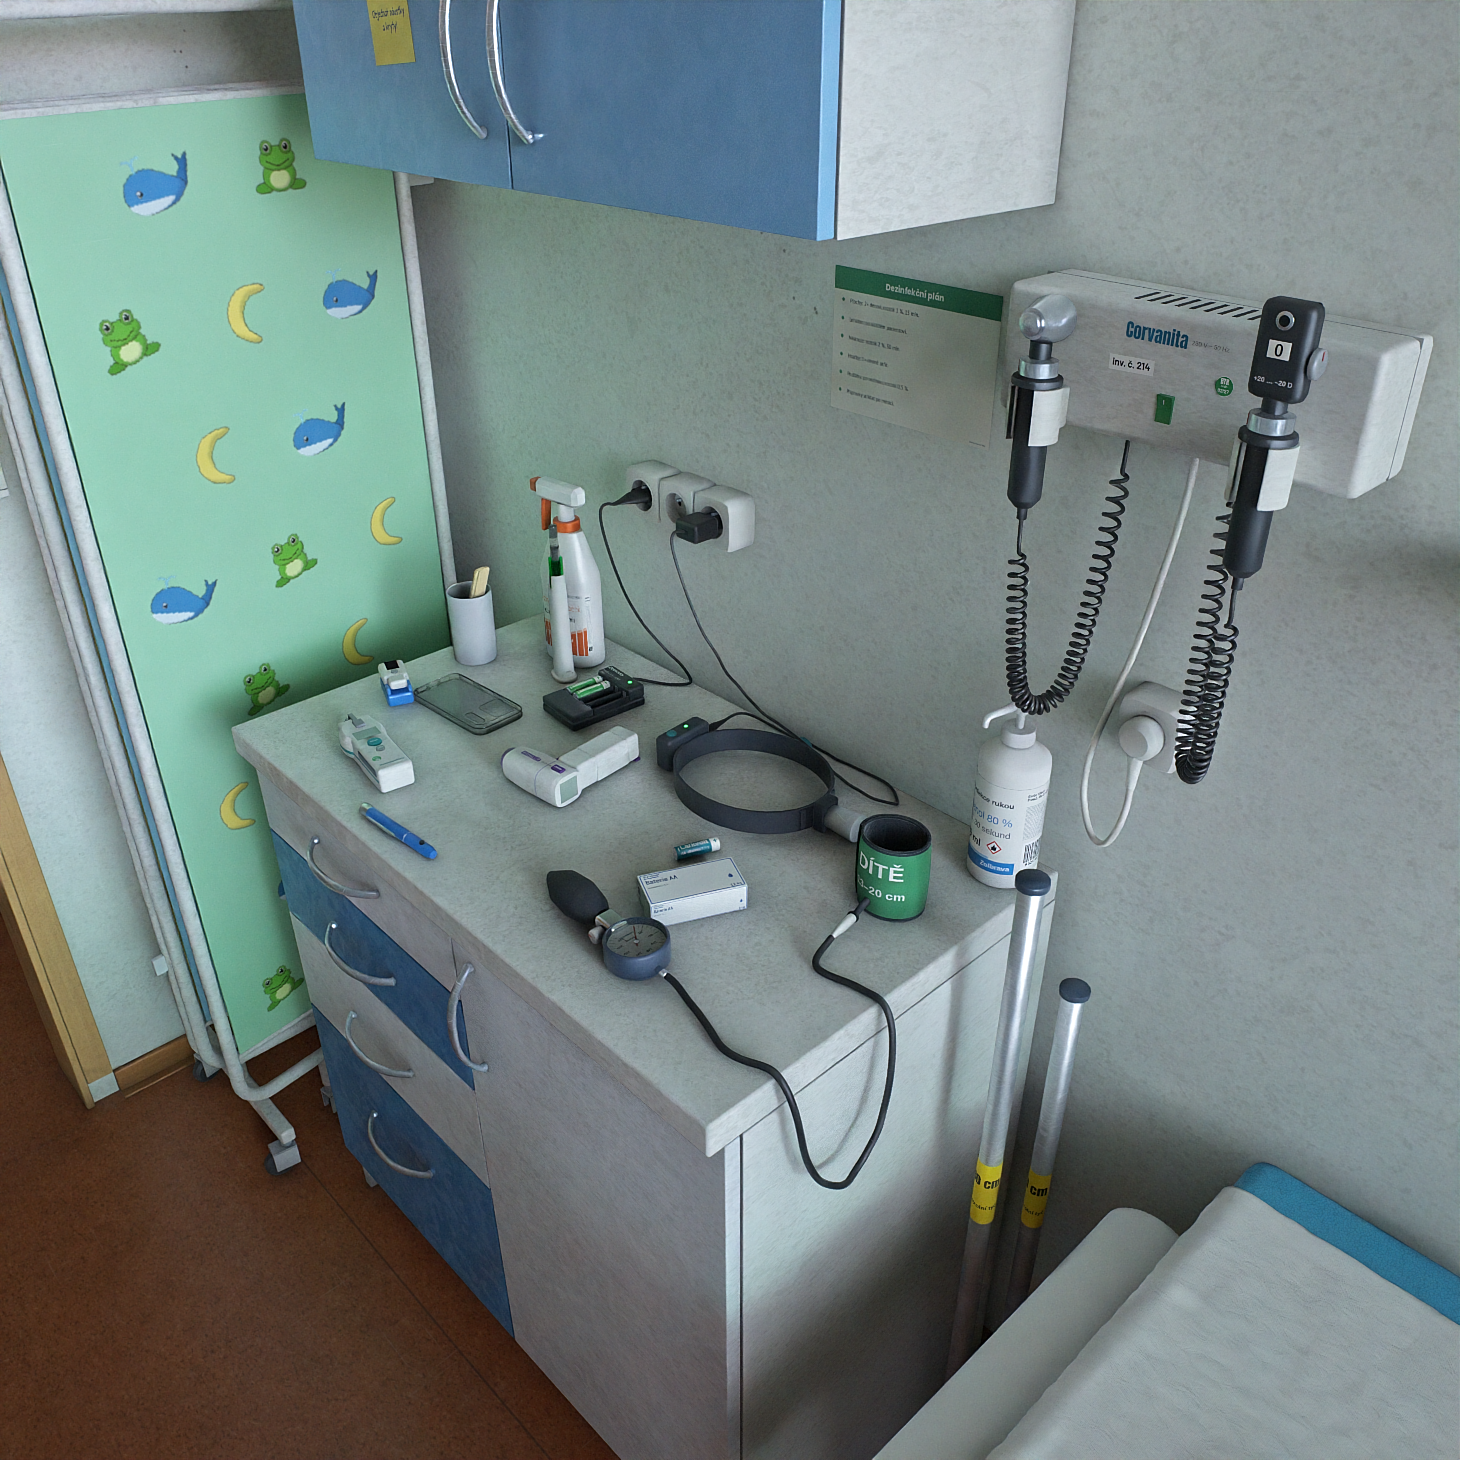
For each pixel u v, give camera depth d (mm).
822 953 1196
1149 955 1314
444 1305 1854
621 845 1361
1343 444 896
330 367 1703
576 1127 1273
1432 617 980
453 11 1118
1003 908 1268
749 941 1225
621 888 1297
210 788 1764
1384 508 978
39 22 1550
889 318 1266
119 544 1545
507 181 1149
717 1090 1060
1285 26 904
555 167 1093
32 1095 2201
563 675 1671
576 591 1650
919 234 1205
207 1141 2117
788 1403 1350
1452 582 960
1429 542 962
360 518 1822
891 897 1233
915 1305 1505
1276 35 911
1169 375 975
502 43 1085
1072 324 999
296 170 1571
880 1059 1193
